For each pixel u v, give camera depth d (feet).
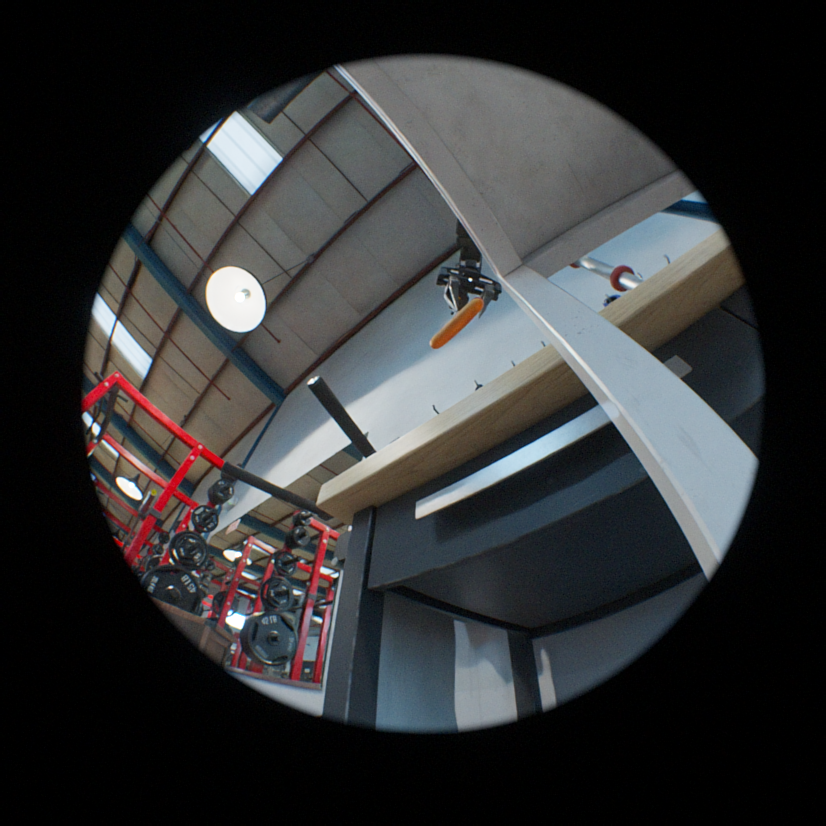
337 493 1.430
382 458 1.370
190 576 5.179
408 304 13.482
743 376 0.631
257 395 20.612
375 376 9.402
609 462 0.820
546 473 0.954
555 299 0.627
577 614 1.669
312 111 11.545
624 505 0.862
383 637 1.319
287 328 17.972
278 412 18.018
